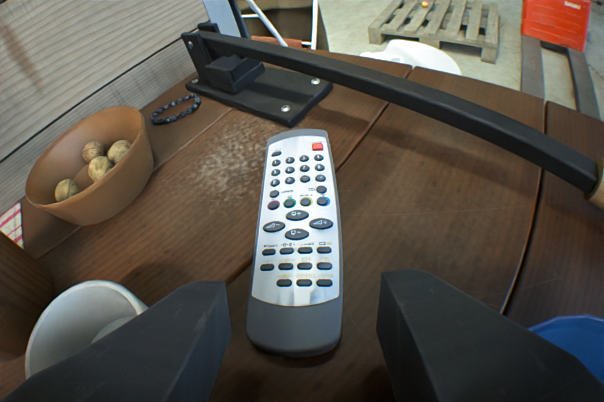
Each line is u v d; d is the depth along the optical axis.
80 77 0.382
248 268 0.175
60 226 0.283
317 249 0.144
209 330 0.069
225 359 0.131
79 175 0.349
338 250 0.141
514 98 0.164
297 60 0.246
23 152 0.365
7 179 0.360
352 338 0.113
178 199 0.252
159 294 0.181
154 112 0.392
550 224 0.084
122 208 0.265
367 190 0.181
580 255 0.055
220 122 0.324
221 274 0.178
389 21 1.954
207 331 0.068
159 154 0.321
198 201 0.241
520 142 0.107
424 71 0.247
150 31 0.419
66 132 0.350
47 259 0.248
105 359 0.054
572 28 0.705
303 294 0.128
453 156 0.164
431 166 0.169
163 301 0.081
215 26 0.355
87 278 0.214
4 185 0.359
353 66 0.211
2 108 0.332
